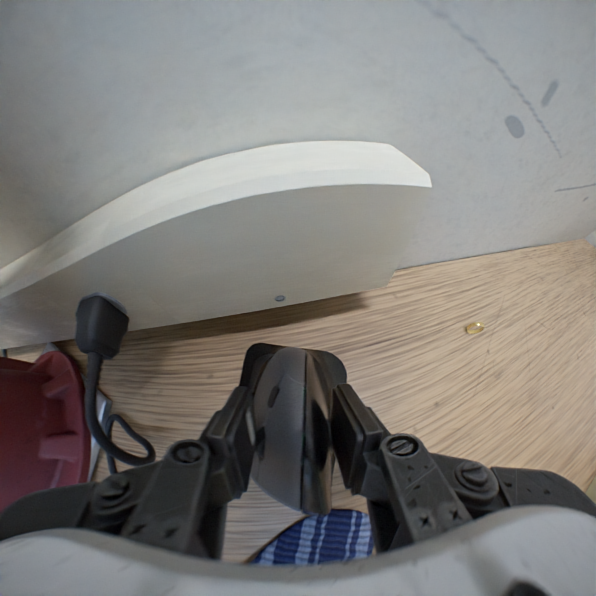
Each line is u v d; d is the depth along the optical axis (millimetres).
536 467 65
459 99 53
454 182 102
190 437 116
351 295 174
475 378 121
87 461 80
